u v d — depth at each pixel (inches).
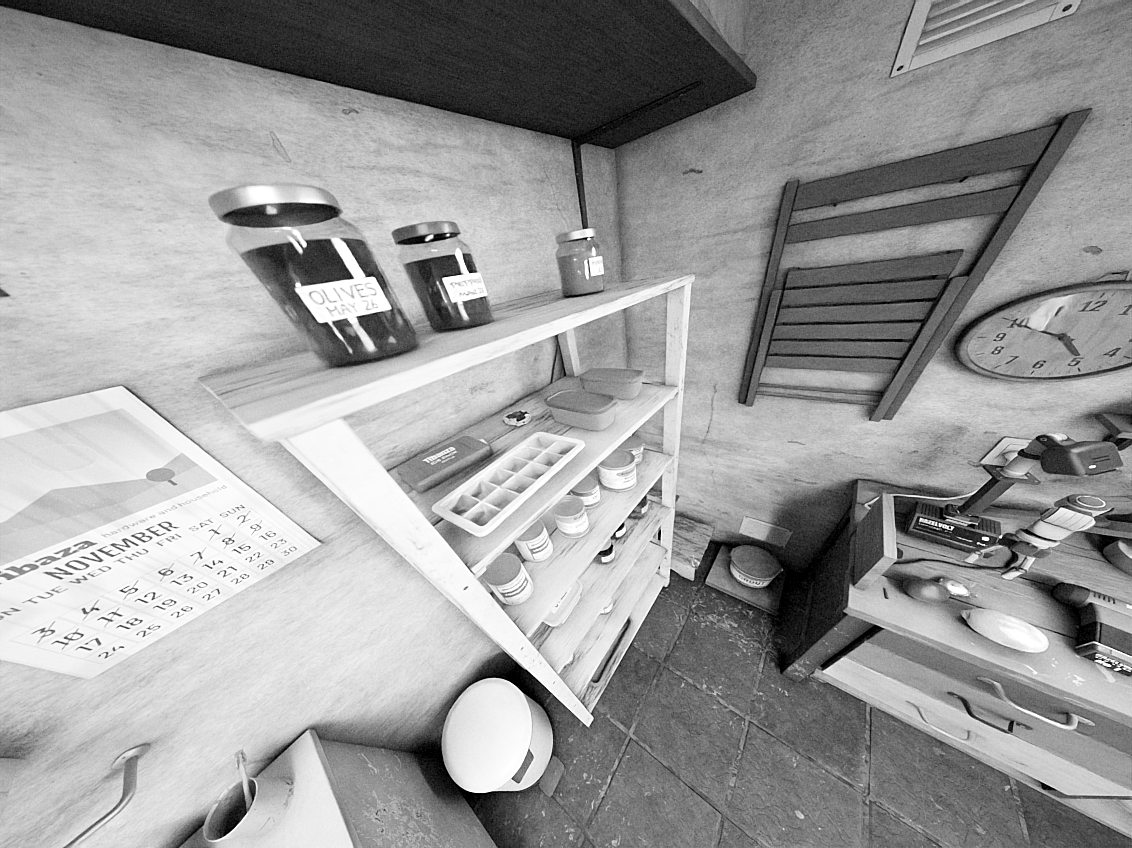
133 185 13.11
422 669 35.55
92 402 13.76
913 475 37.99
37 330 12.44
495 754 33.58
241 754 21.28
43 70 11.12
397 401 24.33
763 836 34.43
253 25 12.53
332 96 16.78
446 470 21.78
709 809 36.64
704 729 42.72
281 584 21.86
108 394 14.01
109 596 15.79
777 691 45.06
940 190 24.31
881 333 30.62
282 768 24.30
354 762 28.24
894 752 38.31
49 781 16.23
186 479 16.66
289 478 20.38
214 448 17.29
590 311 15.94
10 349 12.14
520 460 21.69
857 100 23.91
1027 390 28.29
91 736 16.92
